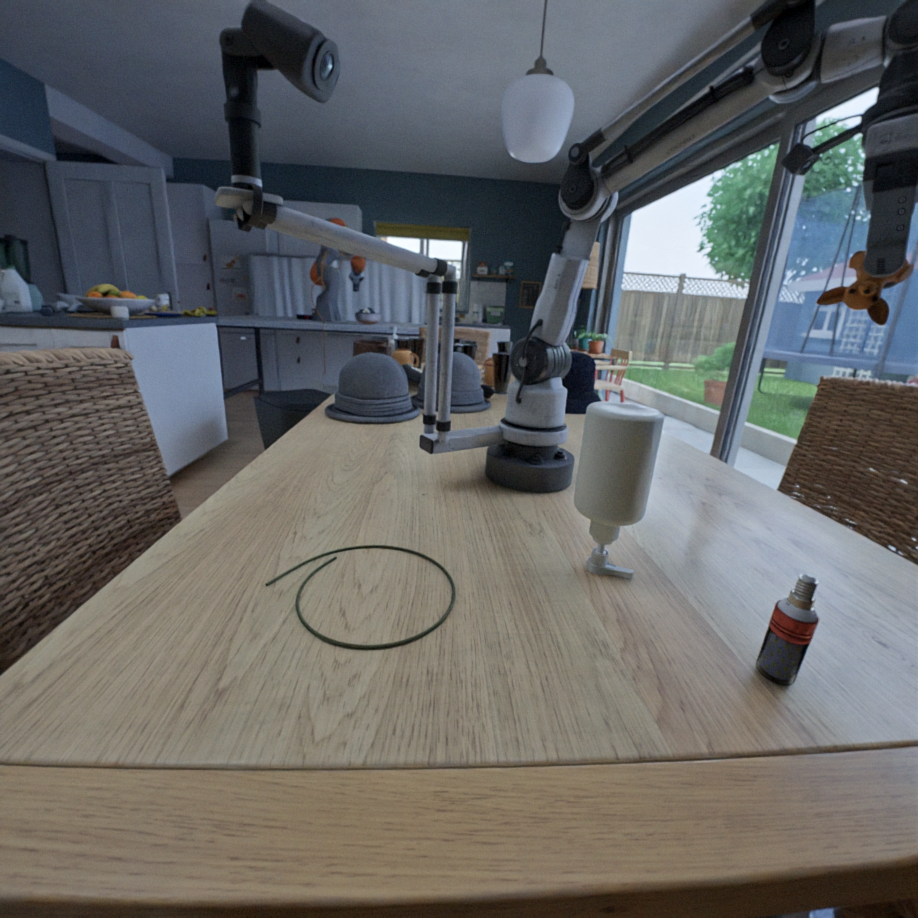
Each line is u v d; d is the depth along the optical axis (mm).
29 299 2238
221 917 203
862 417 947
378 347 1360
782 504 726
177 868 213
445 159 4539
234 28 381
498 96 3142
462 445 700
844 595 477
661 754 289
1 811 229
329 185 5009
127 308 1958
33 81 3050
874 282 400
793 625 333
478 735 296
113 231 3407
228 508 603
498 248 5330
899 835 241
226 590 431
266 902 203
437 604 430
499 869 222
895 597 477
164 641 360
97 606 395
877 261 382
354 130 3896
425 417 690
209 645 360
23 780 246
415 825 240
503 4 2174
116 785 248
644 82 2818
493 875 219
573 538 575
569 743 294
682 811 253
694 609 442
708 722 314
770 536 609
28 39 2577
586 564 515
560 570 500
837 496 971
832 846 236
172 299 3617
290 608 411
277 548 512
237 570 465
